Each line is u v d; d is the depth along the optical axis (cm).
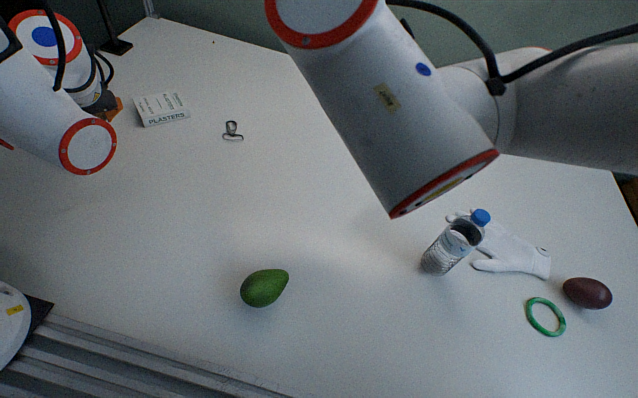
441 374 50.8
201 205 62.5
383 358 50.8
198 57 92.6
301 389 46.4
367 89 19.4
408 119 18.3
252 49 100.0
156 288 51.6
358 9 19.5
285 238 61.1
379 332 53.2
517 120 21.7
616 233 76.6
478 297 60.1
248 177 68.6
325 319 53.0
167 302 50.6
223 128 76.5
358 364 49.7
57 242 53.5
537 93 20.4
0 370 39.4
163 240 56.8
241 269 55.9
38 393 41.3
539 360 54.7
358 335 52.3
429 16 90.9
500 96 20.8
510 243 67.0
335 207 67.6
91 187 60.9
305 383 46.9
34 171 61.0
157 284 52.0
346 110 20.6
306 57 21.6
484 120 20.1
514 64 22.4
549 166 88.3
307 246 60.8
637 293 66.8
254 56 97.7
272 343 49.5
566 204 80.0
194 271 54.3
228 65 92.6
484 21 88.7
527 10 84.5
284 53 101.6
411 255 63.4
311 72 22.4
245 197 65.3
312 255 59.8
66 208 57.5
